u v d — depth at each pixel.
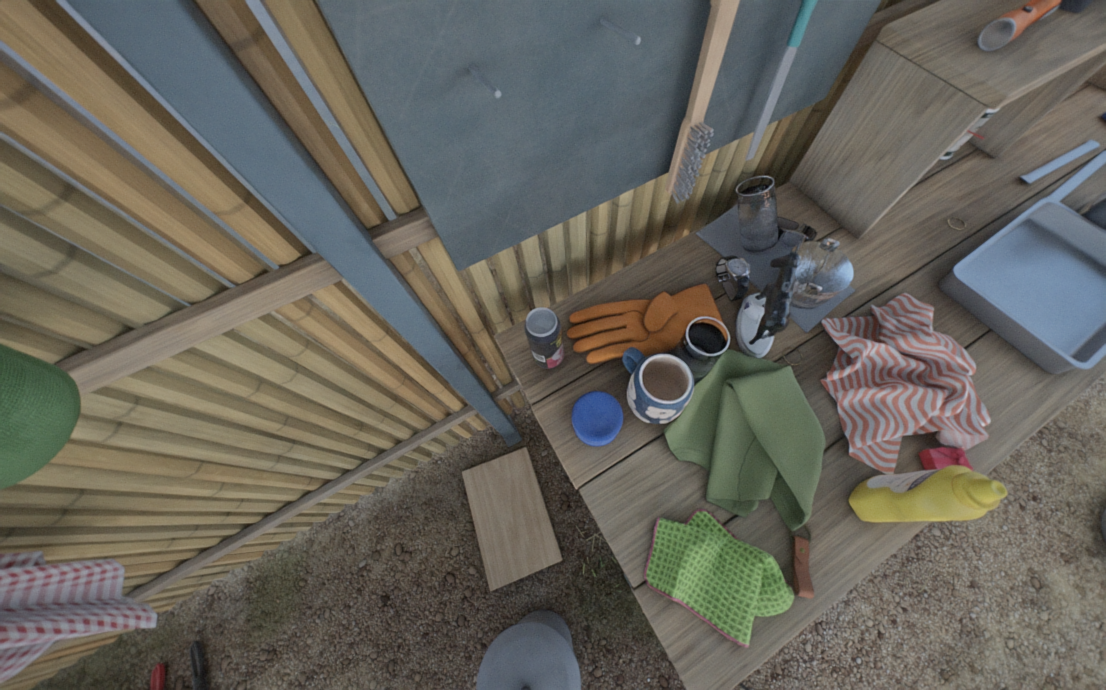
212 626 1.229
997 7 0.607
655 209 0.858
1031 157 0.884
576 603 1.235
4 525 0.582
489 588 1.257
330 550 1.312
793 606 0.529
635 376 0.576
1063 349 0.678
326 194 0.391
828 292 0.657
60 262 0.369
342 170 0.435
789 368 0.636
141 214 0.368
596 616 1.219
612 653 1.178
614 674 1.157
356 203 0.473
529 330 0.565
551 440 0.632
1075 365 0.620
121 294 0.418
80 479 0.593
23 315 0.383
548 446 1.448
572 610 1.227
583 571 1.254
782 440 0.603
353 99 0.386
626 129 0.502
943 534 1.296
